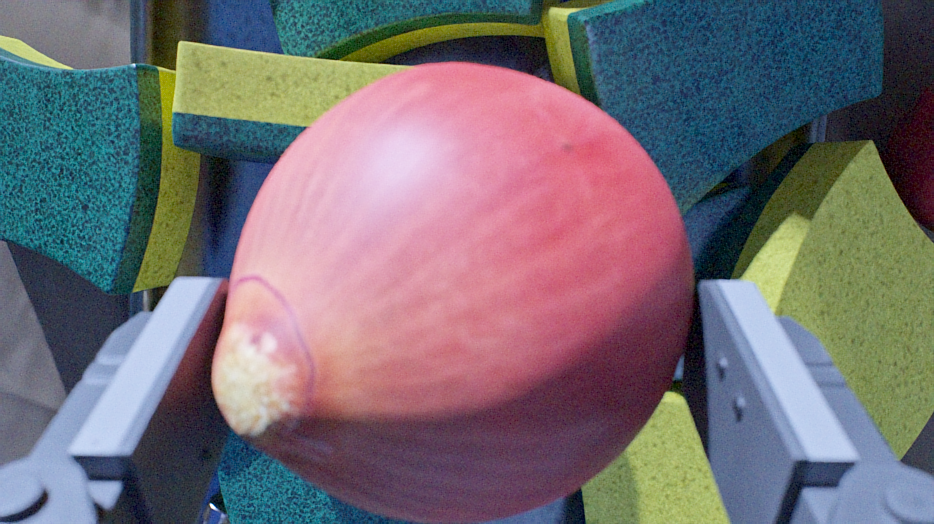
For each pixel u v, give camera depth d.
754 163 0.264
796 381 0.088
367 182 0.090
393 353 0.084
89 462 0.080
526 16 0.202
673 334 0.101
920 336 0.238
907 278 0.233
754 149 0.218
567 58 0.202
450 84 0.100
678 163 0.211
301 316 0.085
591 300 0.089
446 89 0.099
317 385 0.083
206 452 0.101
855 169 0.217
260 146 0.200
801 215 0.215
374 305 0.085
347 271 0.086
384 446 0.087
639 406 0.099
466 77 0.103
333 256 0.087
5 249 0.275
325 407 0.084
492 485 0.093
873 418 0.232
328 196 0.091
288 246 0.091
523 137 0.093
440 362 0.085
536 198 0.089
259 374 0.084
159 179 0.224
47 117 0.226
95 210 0.223
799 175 0.227
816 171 0.223
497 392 0.087
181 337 0.096
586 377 0.090
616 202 0.094
